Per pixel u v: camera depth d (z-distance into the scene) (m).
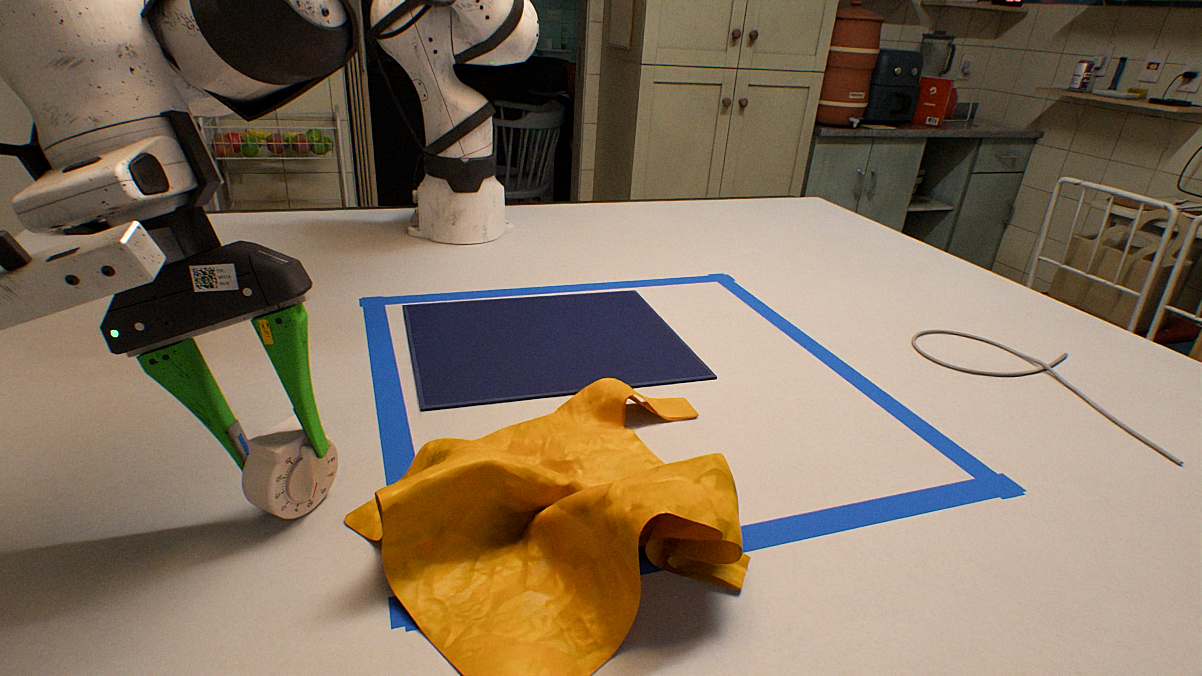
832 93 2.857
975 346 0.916
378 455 0.617
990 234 3.487
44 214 0.375
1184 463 0.691
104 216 0.428
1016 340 0.942
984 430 0.724
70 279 0.340
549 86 6.405
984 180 3.311
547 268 1.078
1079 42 3.065
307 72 0.448
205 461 0.594
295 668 0.420
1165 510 0.619
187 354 0.485
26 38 0.386
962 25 3.359
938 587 0.516
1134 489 0.645
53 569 0.477
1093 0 2.992
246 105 0.501
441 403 0.696
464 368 0.765
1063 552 0.560
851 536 0.561
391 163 3.833
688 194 2.791
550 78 6.360
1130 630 0.490
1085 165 3.093
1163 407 0.795
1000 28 3.423
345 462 0.605
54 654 0.418
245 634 0.440
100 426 0.630
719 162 2.763
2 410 0.642
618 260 1.134
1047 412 0.767
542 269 1.073
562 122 3.126
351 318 0.869
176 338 0.483
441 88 1.054
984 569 0.536
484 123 1.103
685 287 1.042
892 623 0.482
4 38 0.387
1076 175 3.135
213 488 0.563
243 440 0.519
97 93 0.404
